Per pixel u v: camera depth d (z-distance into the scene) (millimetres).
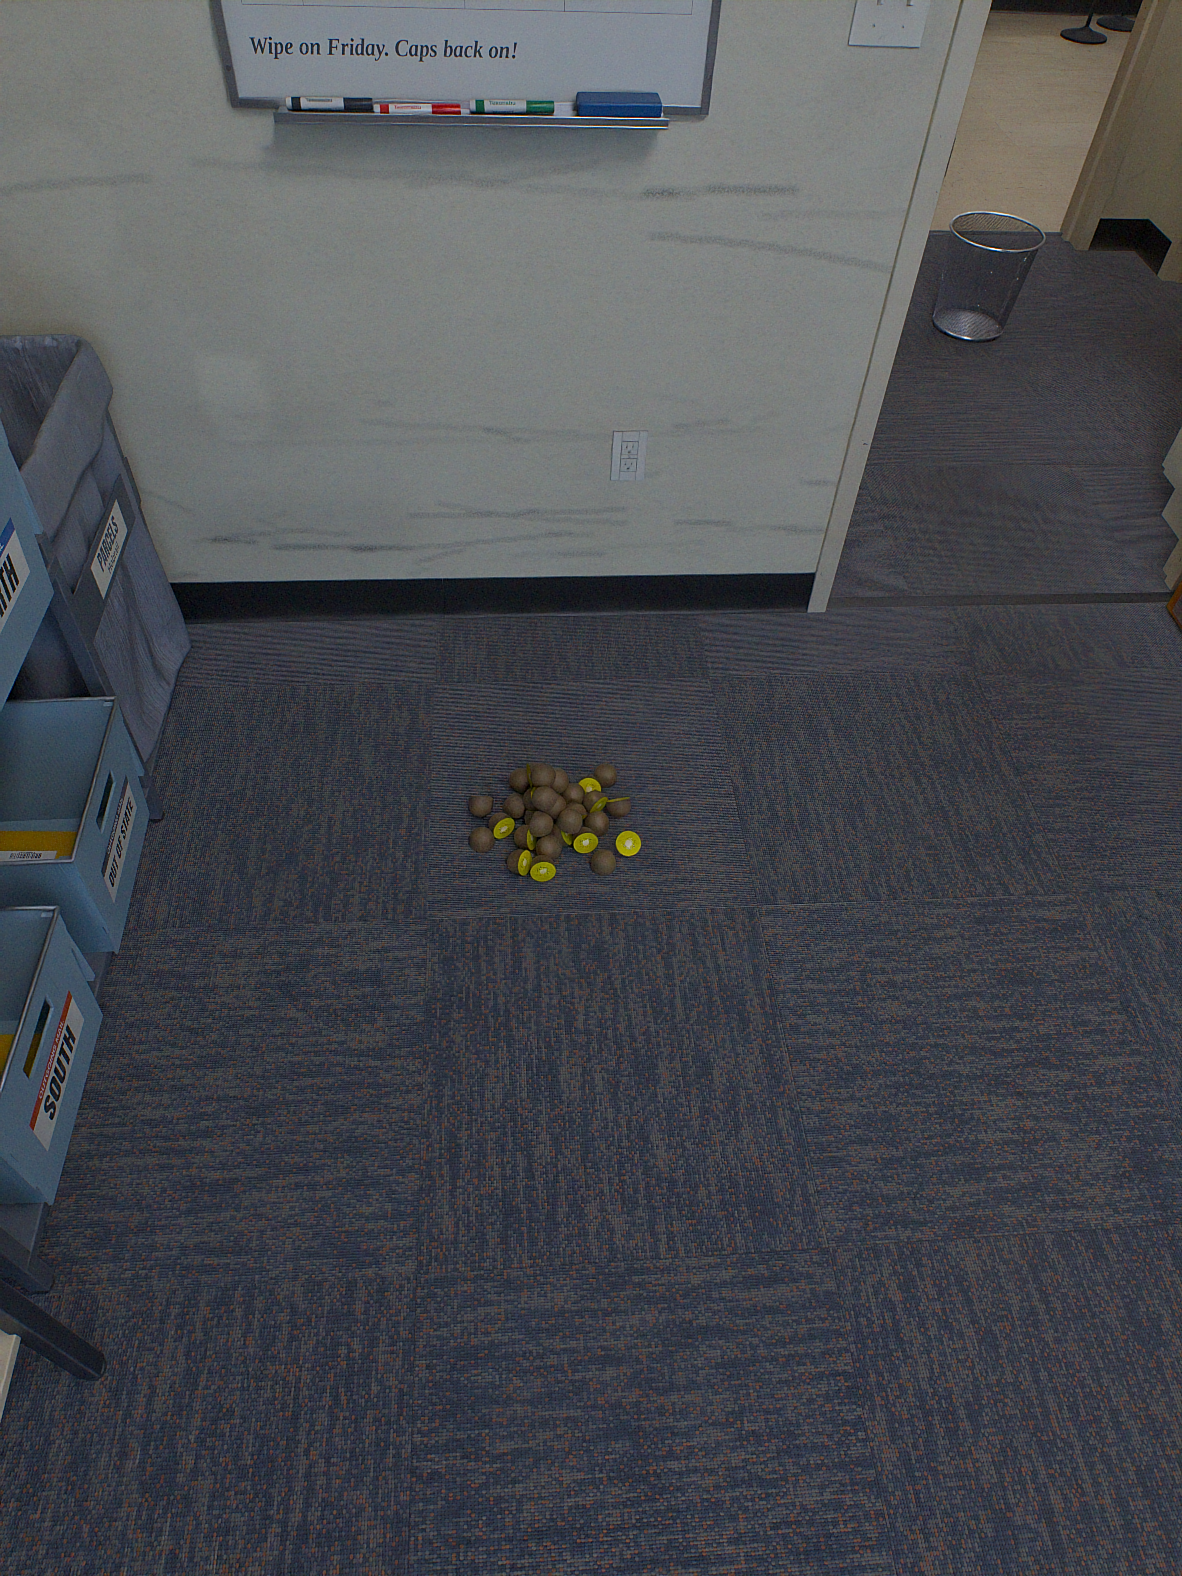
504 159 1714
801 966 1873
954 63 1642
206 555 2269
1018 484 2884
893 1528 1341
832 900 1968
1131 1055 1784
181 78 1595
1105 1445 1409
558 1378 1438
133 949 1845
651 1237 1563
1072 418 3121
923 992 1848
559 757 2173
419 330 1923
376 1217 1567
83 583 1759
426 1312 1485
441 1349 1456
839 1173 1636
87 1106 1659
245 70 1583
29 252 1771
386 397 2019
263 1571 1288
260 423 2042
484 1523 1329
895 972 1873
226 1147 1626
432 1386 1426
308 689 2273
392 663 2335
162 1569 1286
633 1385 1436
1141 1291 1538
